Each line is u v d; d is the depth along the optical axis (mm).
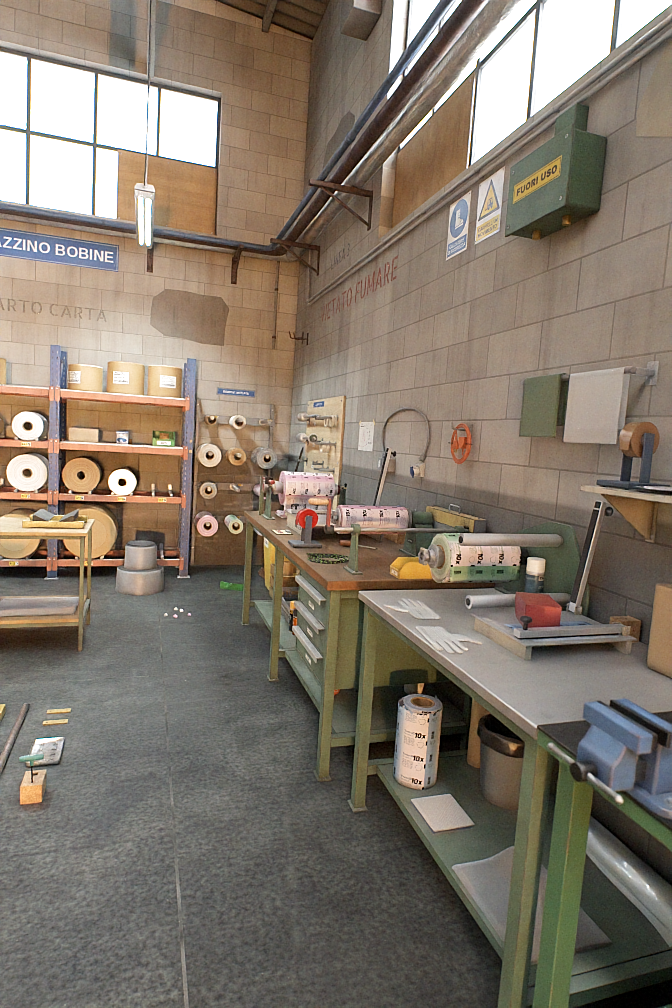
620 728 953
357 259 4647
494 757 2134
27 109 5619
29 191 5711
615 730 962
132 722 2948
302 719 3094
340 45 5244
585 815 1202
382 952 1708
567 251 2304
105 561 5683
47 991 1525
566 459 2276
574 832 1198
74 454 6002
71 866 1963
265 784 2496
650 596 1881
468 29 2705
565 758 1002
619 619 1880
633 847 1915
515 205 2365
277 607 3521
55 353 5342
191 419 5769
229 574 6162
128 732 2849
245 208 6224
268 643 4192
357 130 3529
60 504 5925
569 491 2255
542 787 1309
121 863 1991
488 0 2452
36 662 3604
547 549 2214
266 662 3839
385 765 2370
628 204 2014
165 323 6116
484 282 2871
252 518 4160
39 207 5655
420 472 3418
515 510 2579
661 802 951
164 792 2396
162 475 6286
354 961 1672
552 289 2384
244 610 4554
